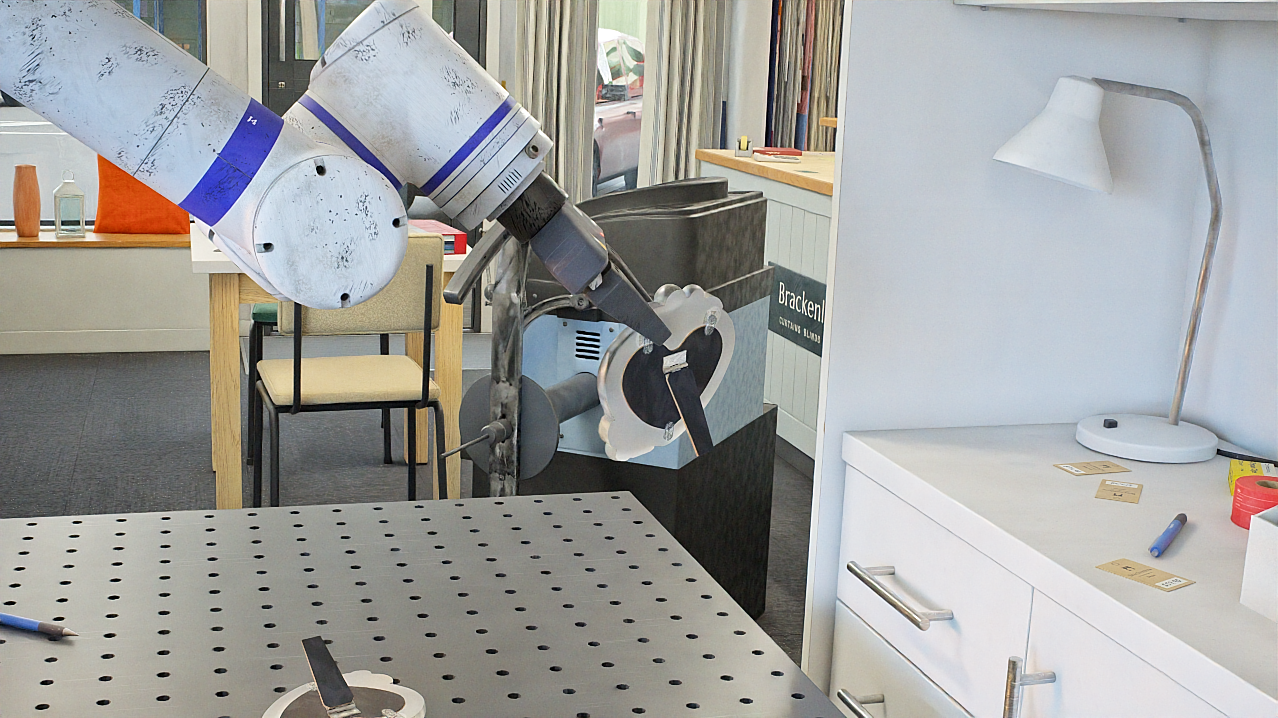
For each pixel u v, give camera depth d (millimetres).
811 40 6577
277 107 6409
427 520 1851
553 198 1174
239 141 972
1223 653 1097
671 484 2981
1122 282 1757
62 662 1390
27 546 1689
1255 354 1666
